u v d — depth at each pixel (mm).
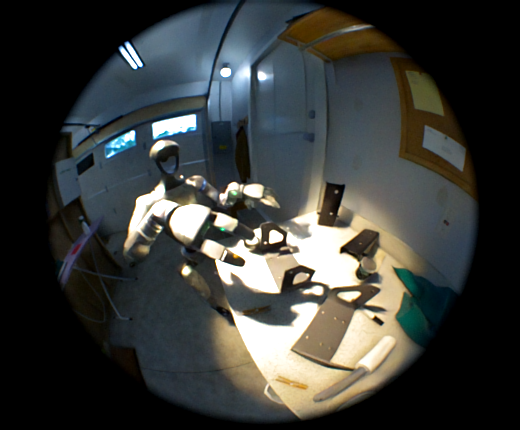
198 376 266
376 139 322
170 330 585
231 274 350
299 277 332
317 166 657
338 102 395
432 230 165
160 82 890
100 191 1158
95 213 1176
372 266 256
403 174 263
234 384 265
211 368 371
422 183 194
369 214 445
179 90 1273
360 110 323
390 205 342
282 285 268
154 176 1788
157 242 1609
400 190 290
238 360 478
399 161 264
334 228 539
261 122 1178
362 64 164
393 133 244
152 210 235
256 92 1074
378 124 284
